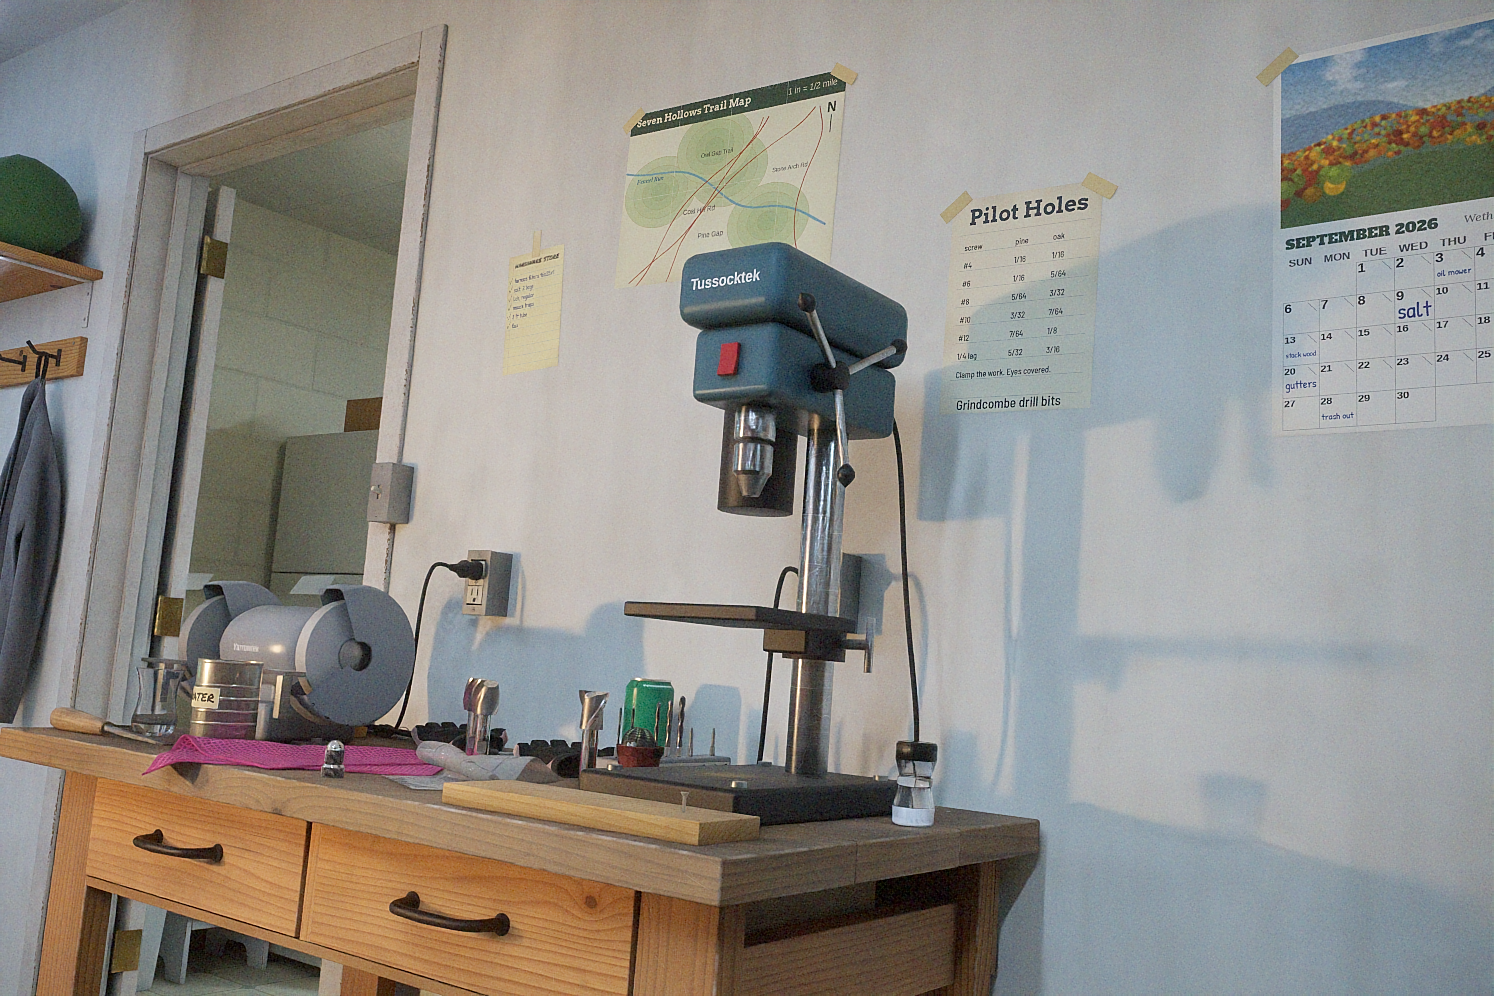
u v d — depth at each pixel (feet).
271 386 14.199
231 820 4.893
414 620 7.207
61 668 9.351
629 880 3.450
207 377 10.057
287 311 14.372
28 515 9.430
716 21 6.497
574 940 3.815
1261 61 4.832
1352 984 4.223
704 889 3.303
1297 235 4.662
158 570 9.754
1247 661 4.559
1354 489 4.432
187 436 9.990
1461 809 4.111
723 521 6.023
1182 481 4.784
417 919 4.000
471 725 5.532
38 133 10.913
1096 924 4.741
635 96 6.762
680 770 4.469
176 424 9.886
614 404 6.539
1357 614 4.370
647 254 6.548
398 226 14.466
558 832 3.623
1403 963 4.146
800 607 4.783
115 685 9.422
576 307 6.799
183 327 9.923
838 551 4.810
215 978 12.364
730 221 6.253
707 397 4.485
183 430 10.060
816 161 5.996
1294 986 4.323
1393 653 4.289
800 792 4.147
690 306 4.491
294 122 8.881
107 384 9.540
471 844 3.819
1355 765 4.309
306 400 14.550
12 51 11.306
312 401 14.612
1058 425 5.105
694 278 4.494
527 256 7.078
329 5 8.581
